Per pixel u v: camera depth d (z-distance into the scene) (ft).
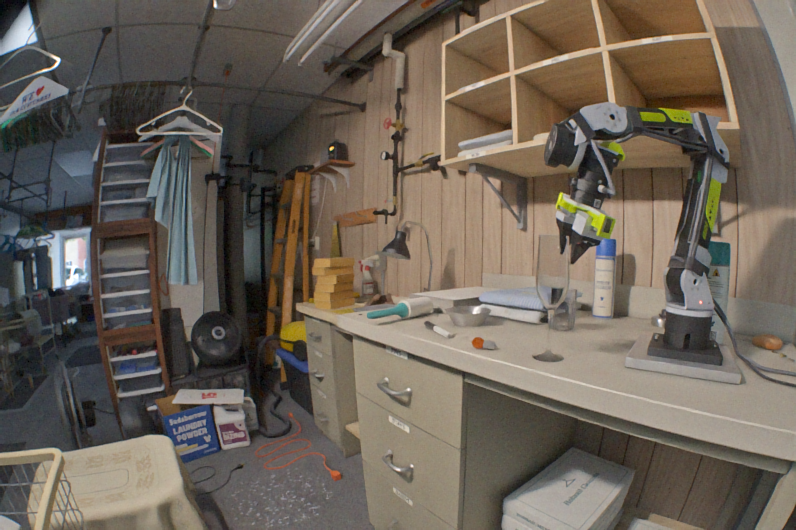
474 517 2.728
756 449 0.961
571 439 3.889
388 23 4.819
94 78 3.602
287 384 8.646
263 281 10.994
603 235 1.548
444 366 2.479
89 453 2.522
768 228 2.199
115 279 5.082
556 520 2.488
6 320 6.413
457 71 3.547
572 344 2.301
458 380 2.389
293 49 4.359
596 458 3.366
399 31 5.110
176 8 3.000
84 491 1.965
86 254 18.833
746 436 1.002
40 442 3.515
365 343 3.260
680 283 1.687
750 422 0.997
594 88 2.849
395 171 5.645
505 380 1.941
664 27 2.249
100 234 4.129
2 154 3.170
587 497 2.741
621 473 3.034
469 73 3.680
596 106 1.492
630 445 3.500
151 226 4.865
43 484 1.601
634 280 3.346
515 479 3.094
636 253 3.291
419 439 2.812
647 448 3.342
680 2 1.748
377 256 6.454
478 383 2.277
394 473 3.197
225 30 4.258
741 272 2.479
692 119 1.495
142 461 2.850
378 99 6.277
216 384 6.130
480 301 3.678
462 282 5.196
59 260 16.472
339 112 7.507
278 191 10.729
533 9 2.507
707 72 1.929
